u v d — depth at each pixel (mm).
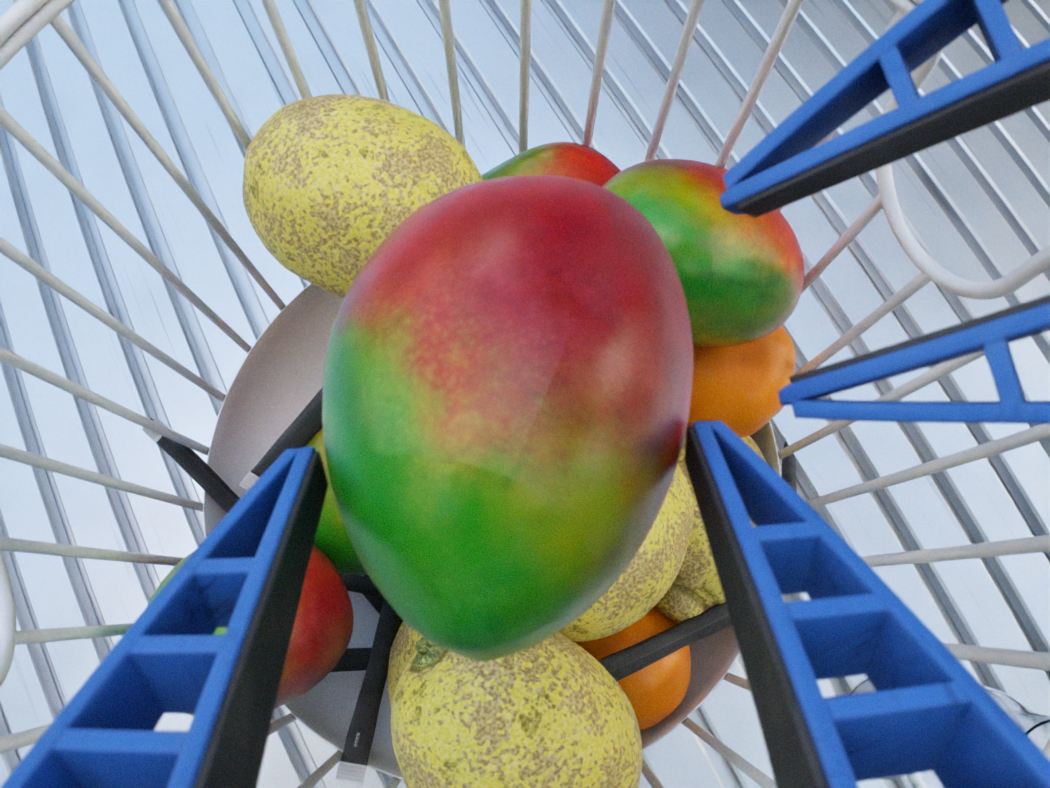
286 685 229
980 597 368
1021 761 61
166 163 244
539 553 91
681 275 227
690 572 301
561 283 97
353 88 467
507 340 92
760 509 104
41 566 373
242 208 430
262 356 367
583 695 212
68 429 393
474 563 91
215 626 98
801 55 461
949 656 72
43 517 380
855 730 69
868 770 74
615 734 214
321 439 281
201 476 329
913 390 232
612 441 94
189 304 426
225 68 459
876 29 468
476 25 466
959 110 84
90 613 373
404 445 93
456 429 90
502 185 117
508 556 91
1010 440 182
